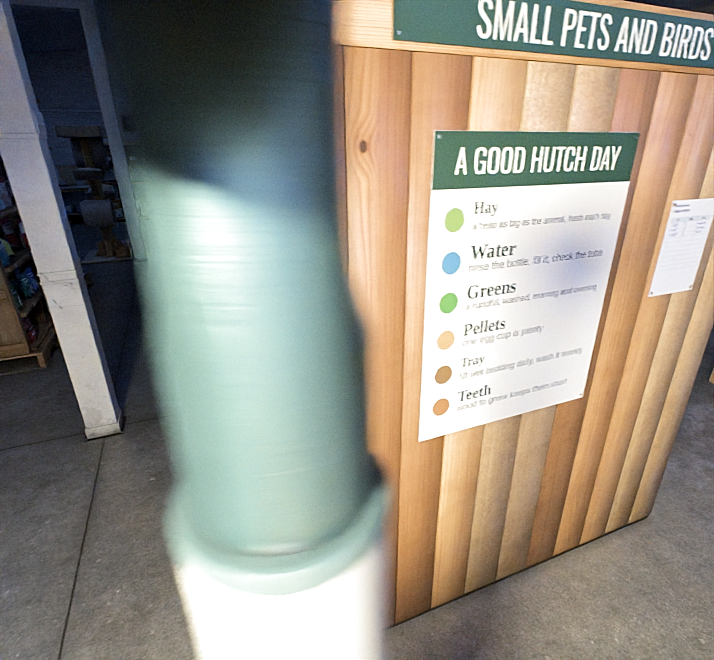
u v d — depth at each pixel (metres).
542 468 1.542
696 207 1.347
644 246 1.325
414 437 1.250
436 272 1.068
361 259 0.985
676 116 1.185
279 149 0.061
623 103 1.101
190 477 0.089
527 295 1.209
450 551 1.514
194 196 0.062
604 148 1.124
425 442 1.274
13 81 1.897
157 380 3.228
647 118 1.148
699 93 1.185
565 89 1.024
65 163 9.895
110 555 1.844
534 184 1.083
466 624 1.564
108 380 2.570
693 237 1.394
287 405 0.076
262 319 0.069
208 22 0.054
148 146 0.061
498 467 1.446
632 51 1.050
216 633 0.099
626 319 1.419
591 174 1.139
